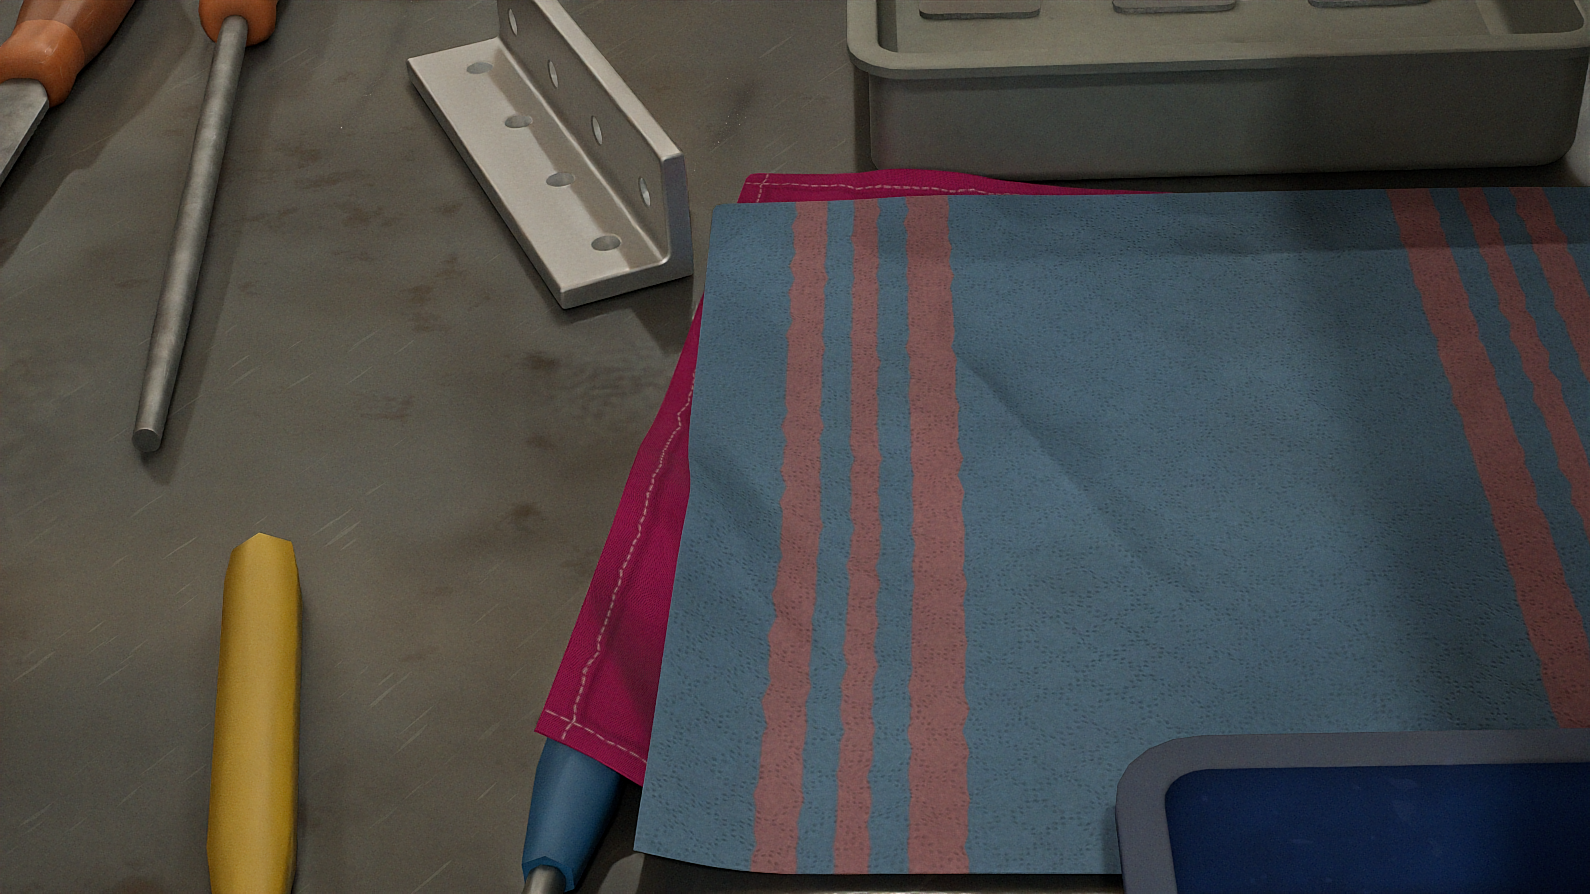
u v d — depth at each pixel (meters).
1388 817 0.439
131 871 0.484
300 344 0.639
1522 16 0.726
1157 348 0.614
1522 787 0.433
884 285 0.644
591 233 0.663
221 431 0.608
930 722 0.505
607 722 0.489
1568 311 0.619
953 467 0.577
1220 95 0.666
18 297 0.665
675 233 0.646
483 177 0.693
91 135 0.740
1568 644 0.516
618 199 0.677
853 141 0.714
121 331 0.648
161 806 0.499
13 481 0.595
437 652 0.535
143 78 0.770
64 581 0.562
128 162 0.725
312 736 0.514
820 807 0.486
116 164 0.725
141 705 0.525
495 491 0.582
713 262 0.658
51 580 0.562
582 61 0.679
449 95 0.734
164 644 0.541
